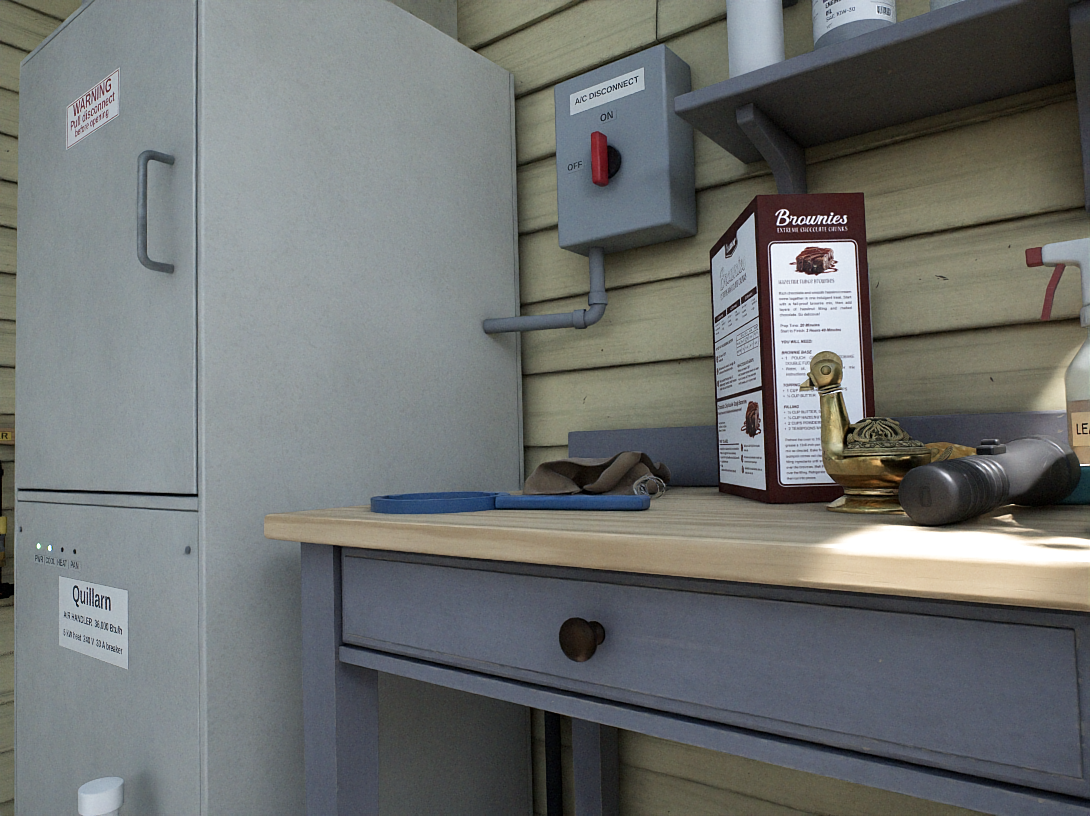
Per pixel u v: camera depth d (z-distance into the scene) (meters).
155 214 0.836
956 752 0.379
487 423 1.113
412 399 0.997
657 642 0.485
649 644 0.488
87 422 0.934
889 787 0.400
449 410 1.051
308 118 0.888
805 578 0.401
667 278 1.057
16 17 1.865
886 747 0.402
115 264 0.896
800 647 0.429
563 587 0.531
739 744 0.452
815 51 0.733
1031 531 0.427
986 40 0.687
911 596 0.374
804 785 0.923
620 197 1.008
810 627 0.426
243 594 0.792
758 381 0.697
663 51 0.975
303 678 0.711
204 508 0.764
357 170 0.943
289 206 0.861
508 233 1.175
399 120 1.004
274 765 0.810
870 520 0.512
